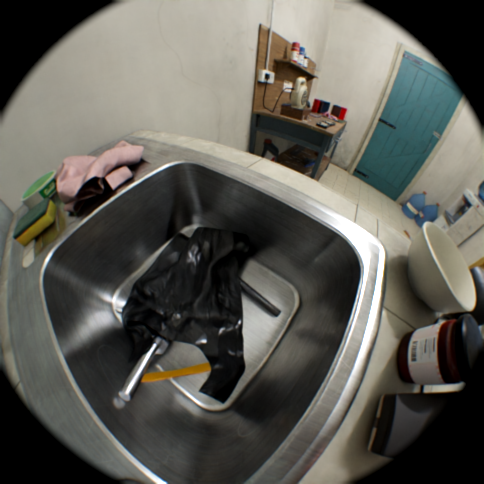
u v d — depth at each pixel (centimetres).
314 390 9.2
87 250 20.4
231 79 64.4
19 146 14.7
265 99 95.5
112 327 21.3
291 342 21.1
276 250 29.4
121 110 37.7
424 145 105.1
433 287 9.3
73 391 6.0
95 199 22.0
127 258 29.1
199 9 22.7
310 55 95.2
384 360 9.4
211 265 33.1
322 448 5.1
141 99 40.7
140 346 20.2
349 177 211.6
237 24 37.2
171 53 34.1
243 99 82.2
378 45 60.2
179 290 29.5
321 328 16.4
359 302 13.1
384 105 113.4
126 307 25.4
